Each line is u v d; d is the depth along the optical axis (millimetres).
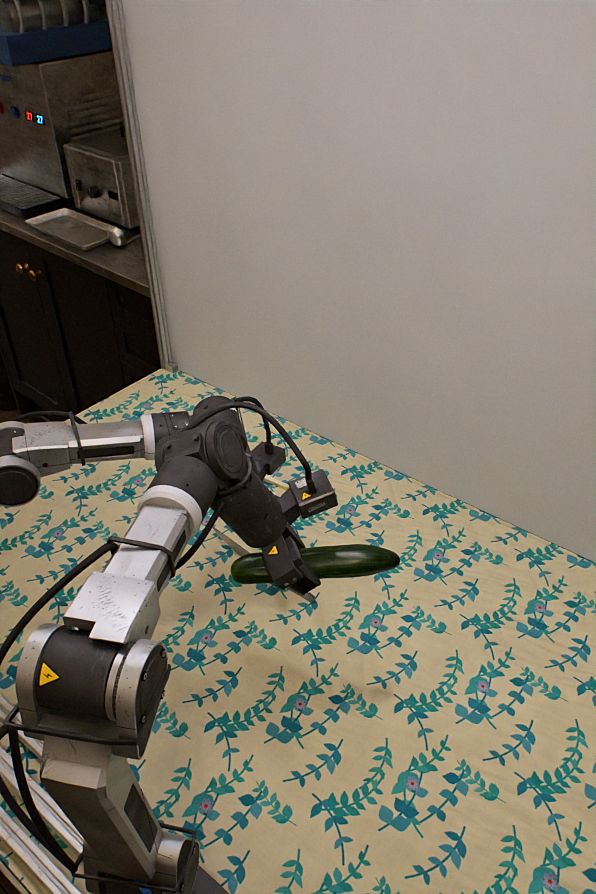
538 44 916
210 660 1096
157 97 1364
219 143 1322
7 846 888
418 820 908
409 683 1061
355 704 1035
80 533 1312
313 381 1465
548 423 1167
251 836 896
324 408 1482
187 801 930
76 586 1214
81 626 560
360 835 895
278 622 1150
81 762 545
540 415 1169
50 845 653
